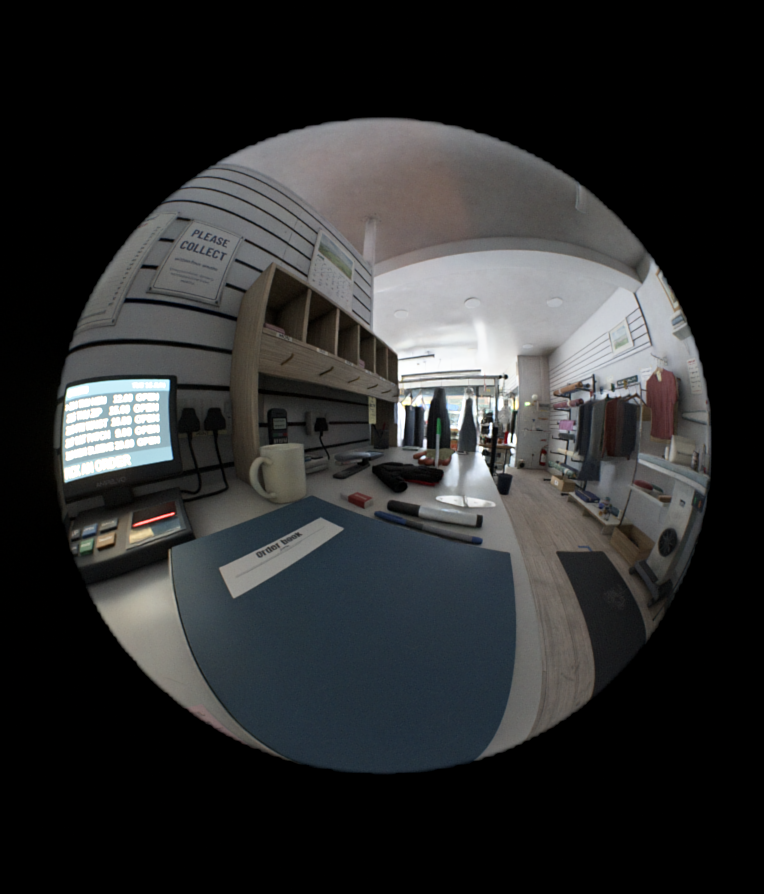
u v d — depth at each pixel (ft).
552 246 1.638
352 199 1.746
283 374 1.036
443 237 2.910
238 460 1.106
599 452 3.845
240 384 0.953
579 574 2.001
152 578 0.168
